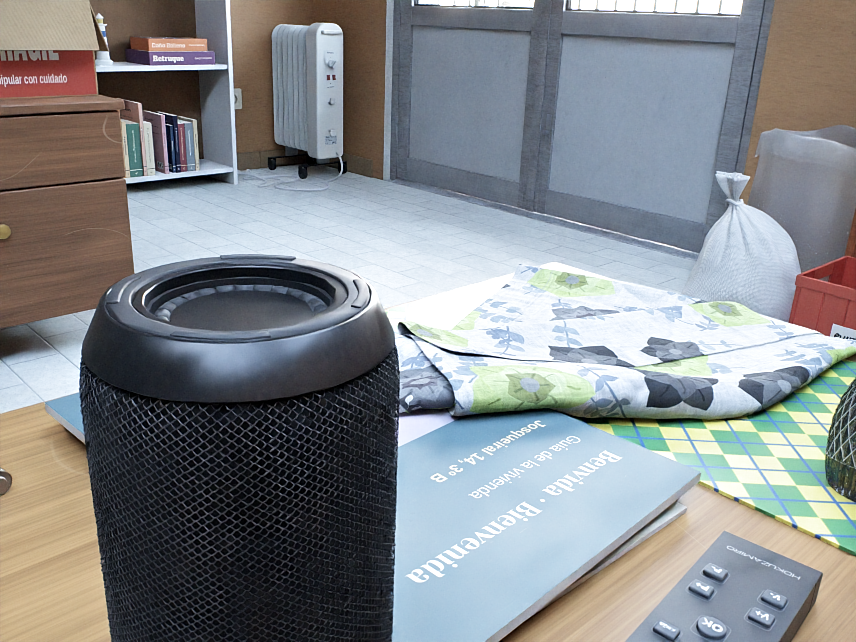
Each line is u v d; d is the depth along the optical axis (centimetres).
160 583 18.4
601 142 261.2
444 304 71.5
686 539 40.7
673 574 38.0
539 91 272.4
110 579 19.8
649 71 243.2
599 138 261.4
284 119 342.3
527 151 282.9
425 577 34.5
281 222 265.4
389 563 21.6
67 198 150.5
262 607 18.6
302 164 365.3
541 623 34.6
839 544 40.3
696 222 242.0
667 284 218.3
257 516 17.6
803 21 203.8
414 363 53.3
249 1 327.4
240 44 330.2
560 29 261.7
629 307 71.9
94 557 37.6
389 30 318.1
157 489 17.5
